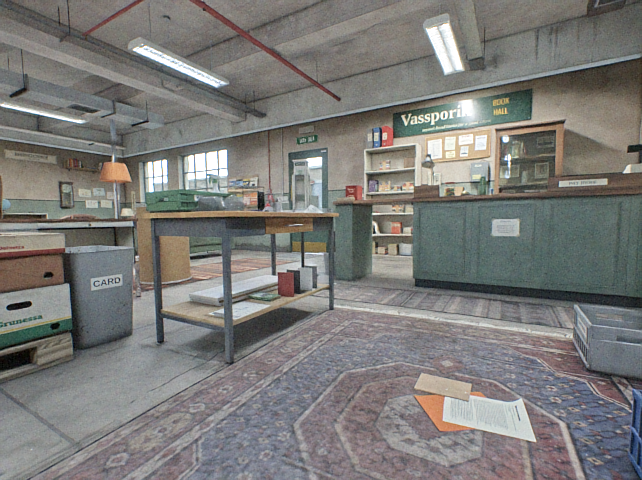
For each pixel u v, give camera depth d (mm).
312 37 4039
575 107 4286
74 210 8726
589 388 1329
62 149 8453
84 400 1288
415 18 4192
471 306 2566
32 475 910
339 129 6058
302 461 947
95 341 1842
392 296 2921
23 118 7760
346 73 5762
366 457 960
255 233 1725
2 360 1669
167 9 3959
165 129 8666
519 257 2837
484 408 1197
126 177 4828
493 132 4787
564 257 2674
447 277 3156
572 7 4006
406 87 5380
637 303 2488
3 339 1443
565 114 4345
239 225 1620
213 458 963
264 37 4313
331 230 2458
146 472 912
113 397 1307
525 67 4532
